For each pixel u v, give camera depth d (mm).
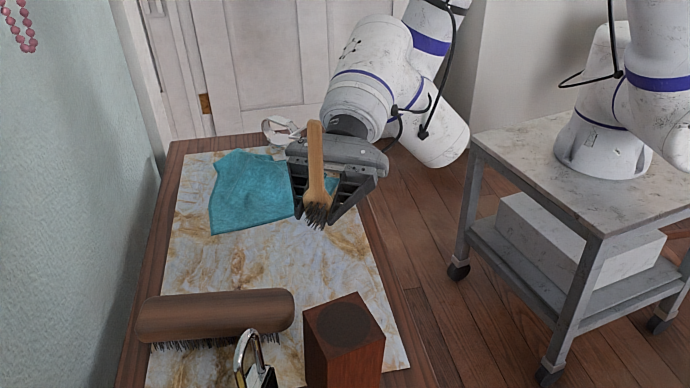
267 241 682
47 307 471
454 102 2170
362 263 643
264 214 725
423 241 1617
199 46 1767
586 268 946
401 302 589
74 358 514
